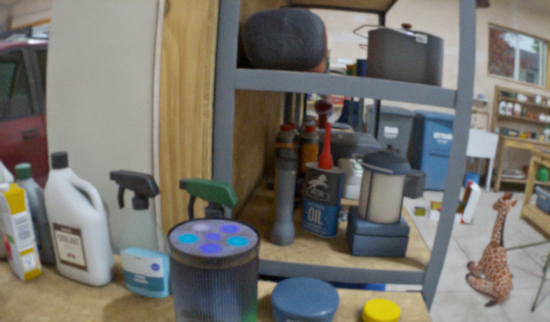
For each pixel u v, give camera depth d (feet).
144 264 1.920
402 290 7.253
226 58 2.128
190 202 1.864
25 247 1.808
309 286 2.008
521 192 15.246
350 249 2.563
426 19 15.358
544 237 9.699
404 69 2.135
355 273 2.345
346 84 2.077
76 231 1.861
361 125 7.582
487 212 12.303
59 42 2.198
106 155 2.340
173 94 2.155
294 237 2.782
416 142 15.476
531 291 6.623
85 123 2.310
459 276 7.719
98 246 1.931
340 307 2.032
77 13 2.130
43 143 7.453
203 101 2.146
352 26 15.986
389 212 2.446
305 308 1.789
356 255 2.491
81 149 2.362
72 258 1.919
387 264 2.381
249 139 3.454
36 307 1.608
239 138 3.030
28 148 6.885
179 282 1.359
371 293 2.185
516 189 15.776
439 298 6.845
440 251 2.224
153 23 2.085
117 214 2.436
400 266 2.350
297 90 2.124
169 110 2.182
